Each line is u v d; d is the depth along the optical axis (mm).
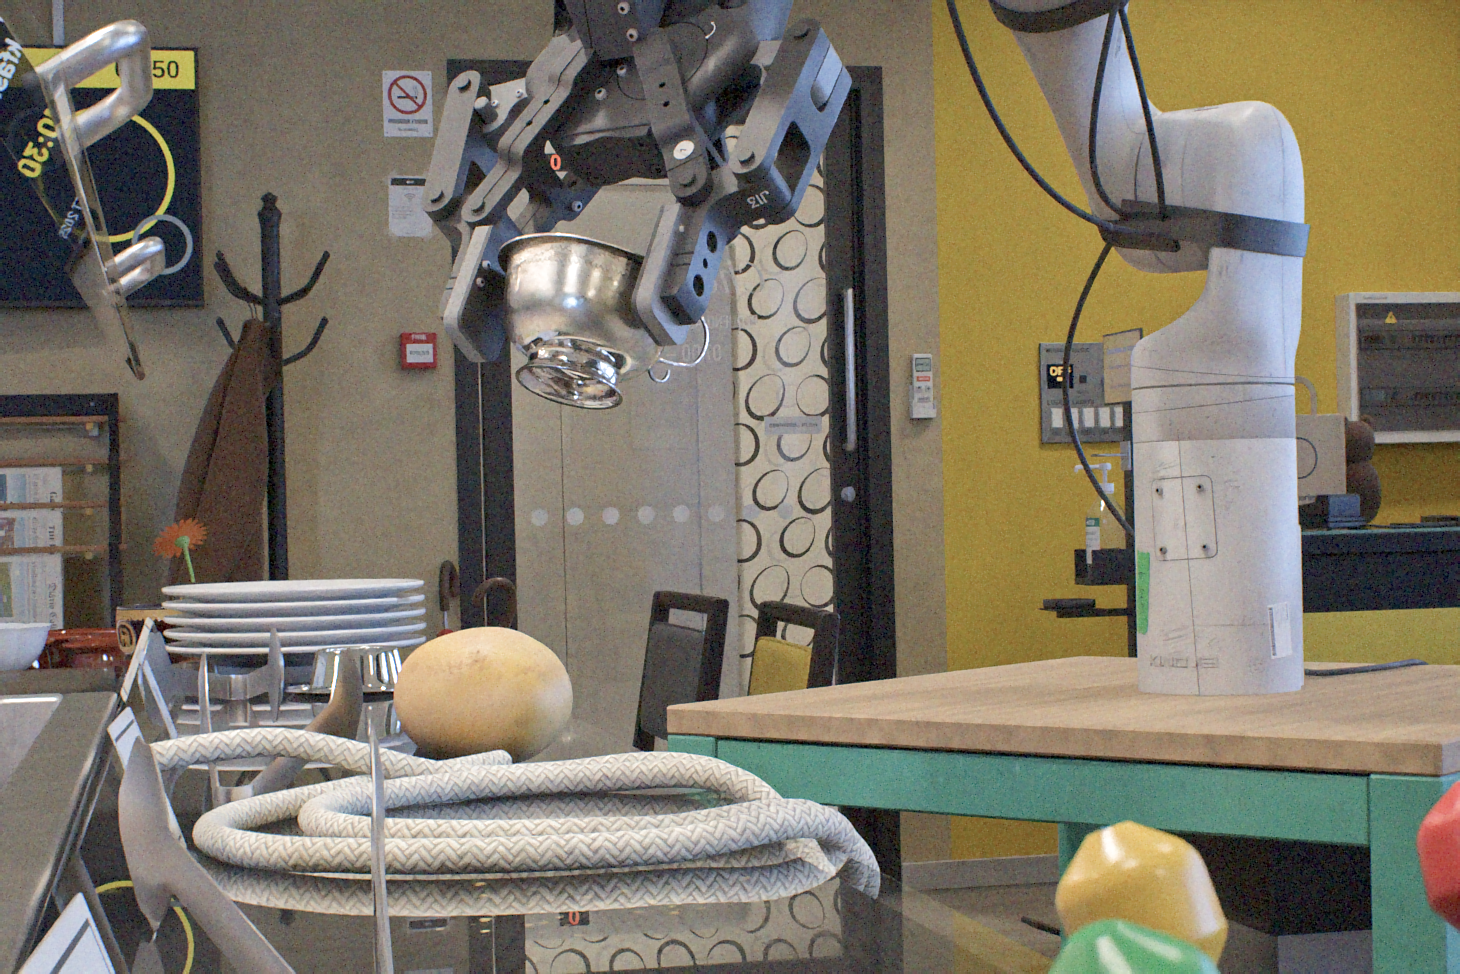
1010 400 6337
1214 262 1338
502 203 751
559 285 711
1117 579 5024
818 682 3119
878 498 6252
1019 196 6342
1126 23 1282
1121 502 6406
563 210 769
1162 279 6431
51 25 5802
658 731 3885
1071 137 1357
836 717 1293
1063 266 6369
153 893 576
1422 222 6598
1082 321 6381
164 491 5861
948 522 6300
